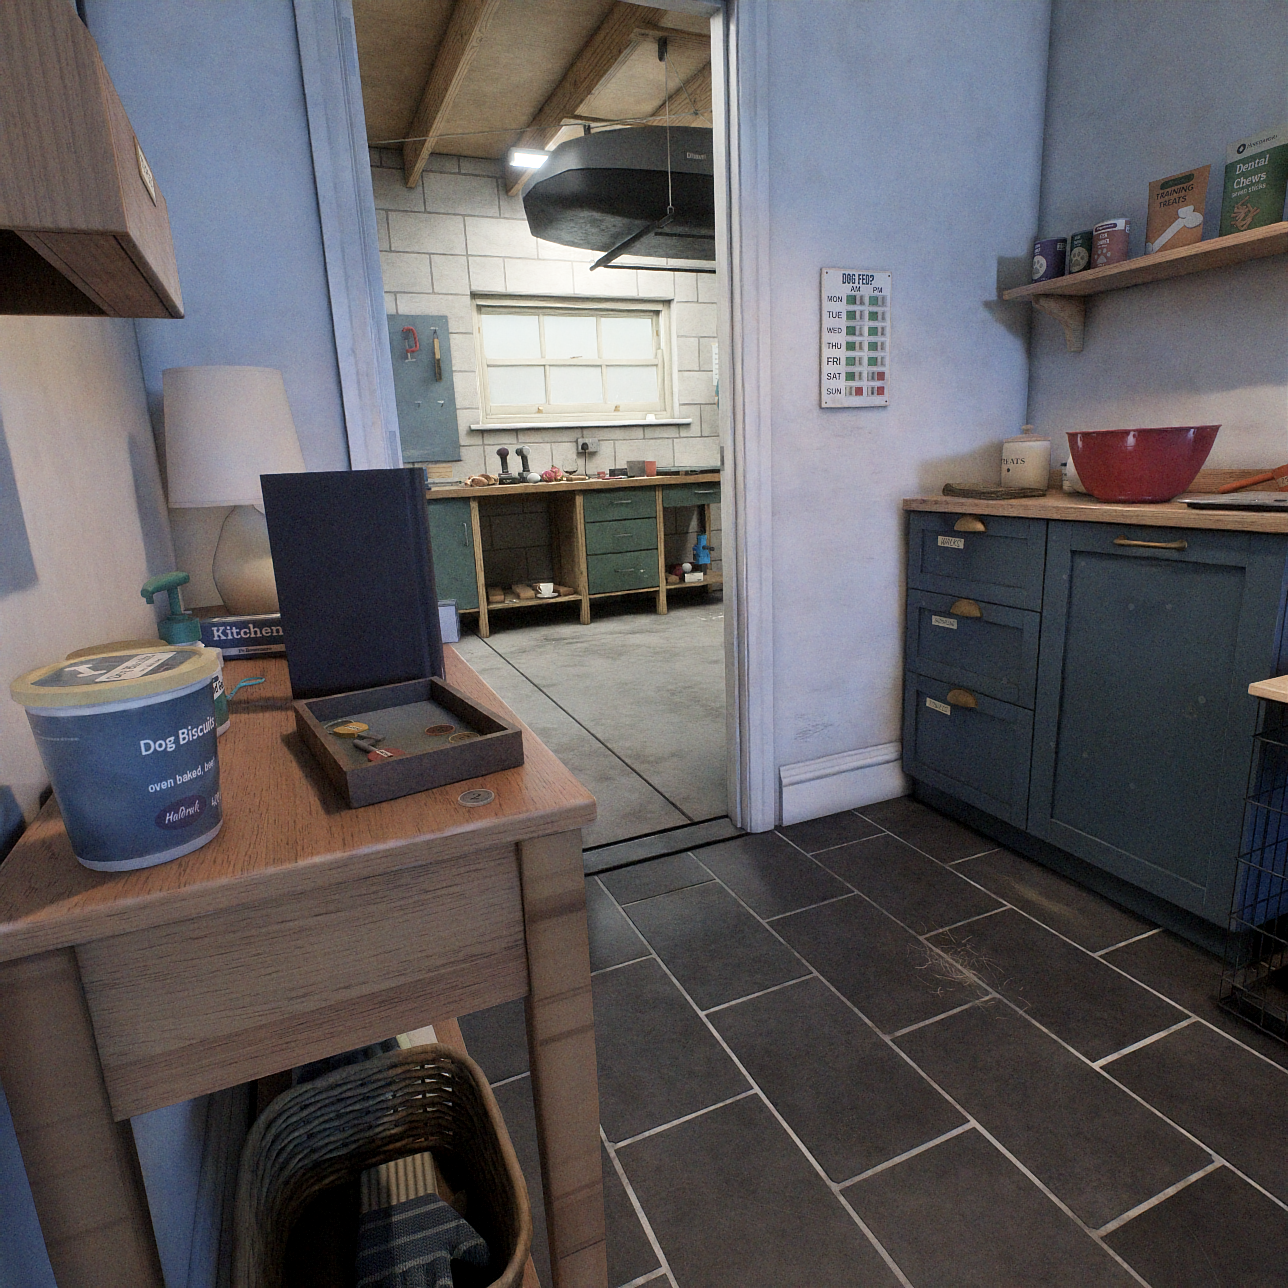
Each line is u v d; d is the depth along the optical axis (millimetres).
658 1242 1075
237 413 1190
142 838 472
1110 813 1738
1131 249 1985
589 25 3397
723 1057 1395
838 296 1990
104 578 953
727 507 2056
